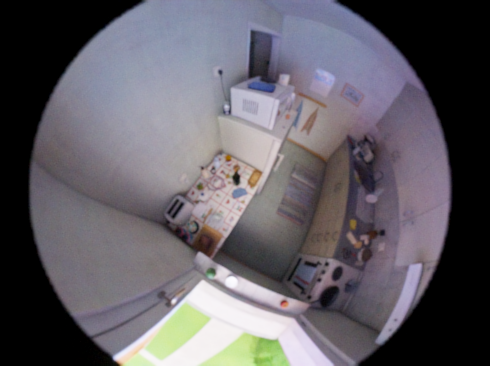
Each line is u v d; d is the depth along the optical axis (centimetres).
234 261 142.5
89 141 19.6
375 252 59.8
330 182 163.5
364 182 116.4
